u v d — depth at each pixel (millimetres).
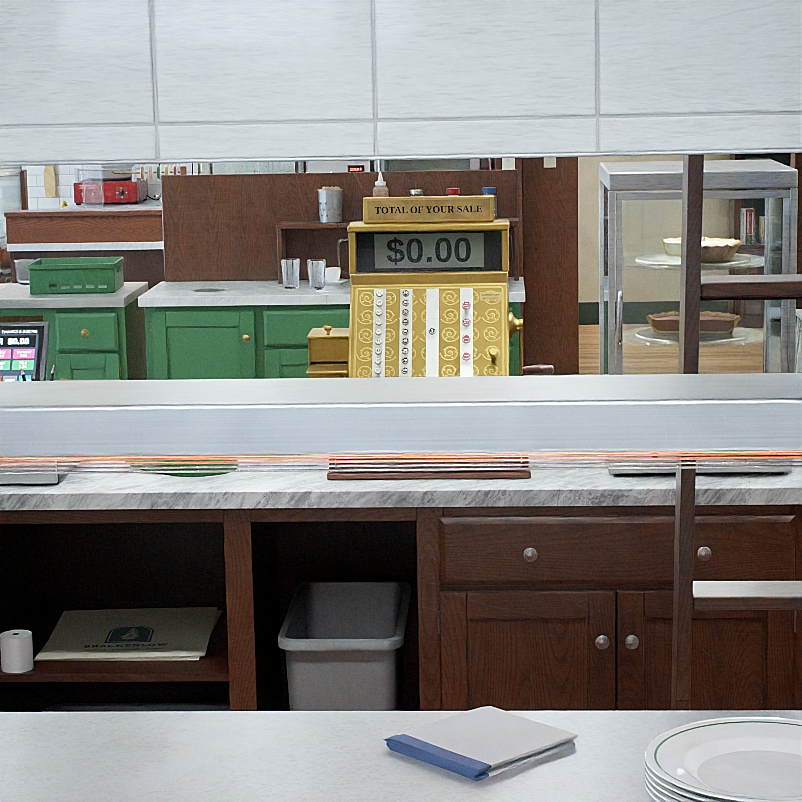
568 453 1922
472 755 2071
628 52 1787
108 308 7877
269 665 4769
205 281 8340
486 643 4288
